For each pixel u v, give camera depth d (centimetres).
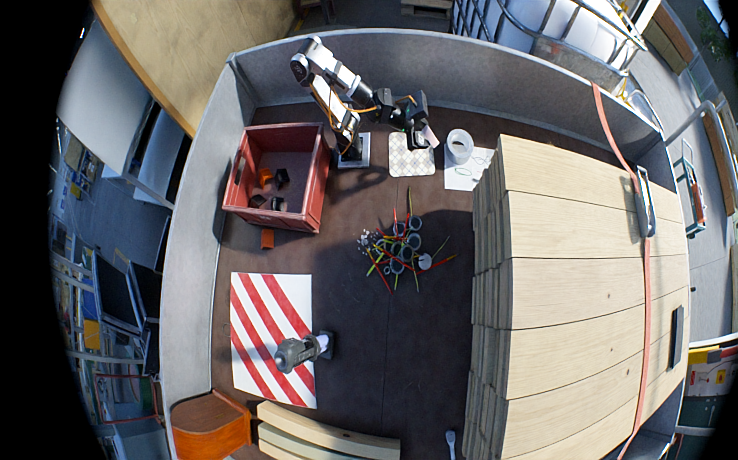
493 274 55.6
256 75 84.8
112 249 134.0
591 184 49.6
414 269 79.3
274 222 78.1
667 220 46.7
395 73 87.8
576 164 51.1
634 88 122.1
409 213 84.6
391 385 68.5
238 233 81.8
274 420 56.6
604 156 94.3
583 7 56.1
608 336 38.3
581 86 71.7
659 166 71.8
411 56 79.8
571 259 44.2
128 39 31.5
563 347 38.8
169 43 65.8
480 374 53.6
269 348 69.8
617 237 45.4
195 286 63.2
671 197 49.7
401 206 85.3
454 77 86.2
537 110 91.9
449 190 87.1
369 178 88.3
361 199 86.0
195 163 62.5
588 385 35.4
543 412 35.0
